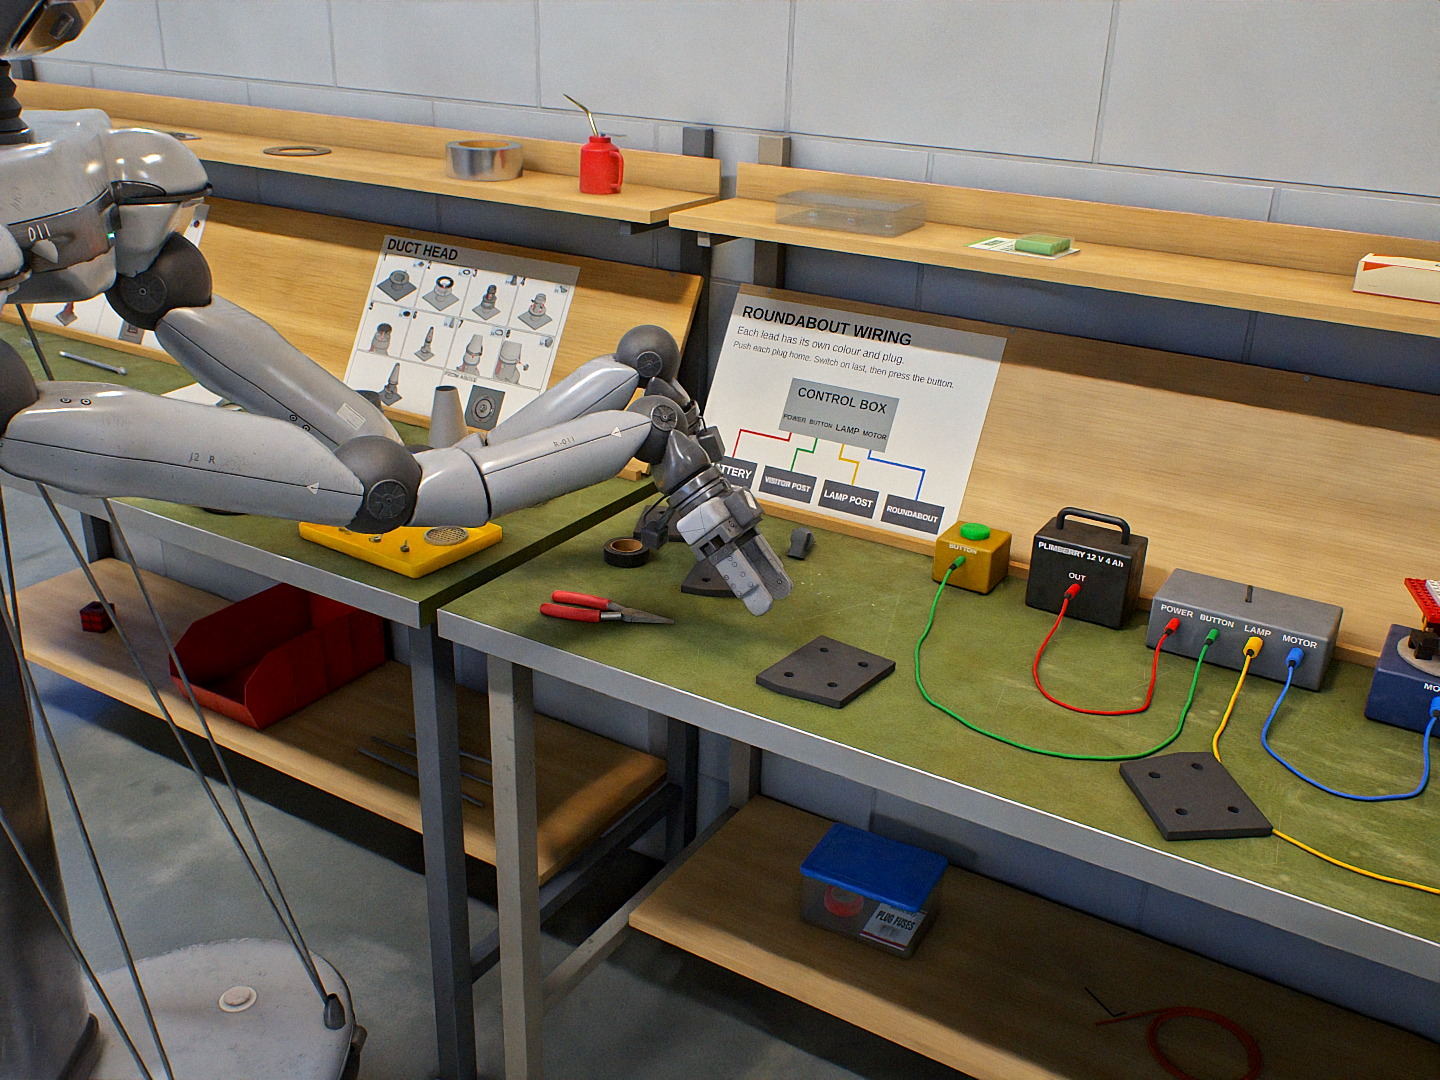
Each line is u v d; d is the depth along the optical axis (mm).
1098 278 1551
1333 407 1607
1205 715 1422
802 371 1929
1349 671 1522
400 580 1666
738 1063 2096
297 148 2287
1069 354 1759
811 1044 2138
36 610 2913
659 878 2161
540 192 1954
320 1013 1794
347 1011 1816
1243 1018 1882
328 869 2506
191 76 2527
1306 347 1659
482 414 2175
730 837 2235
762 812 2303
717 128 1985
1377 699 1409
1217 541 1643
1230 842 1214
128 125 2520
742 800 2338
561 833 2231
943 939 2016
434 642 1702
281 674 2501
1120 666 1517
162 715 2554
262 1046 1737
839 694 1419
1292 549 1604
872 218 1838
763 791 2364
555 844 2203
